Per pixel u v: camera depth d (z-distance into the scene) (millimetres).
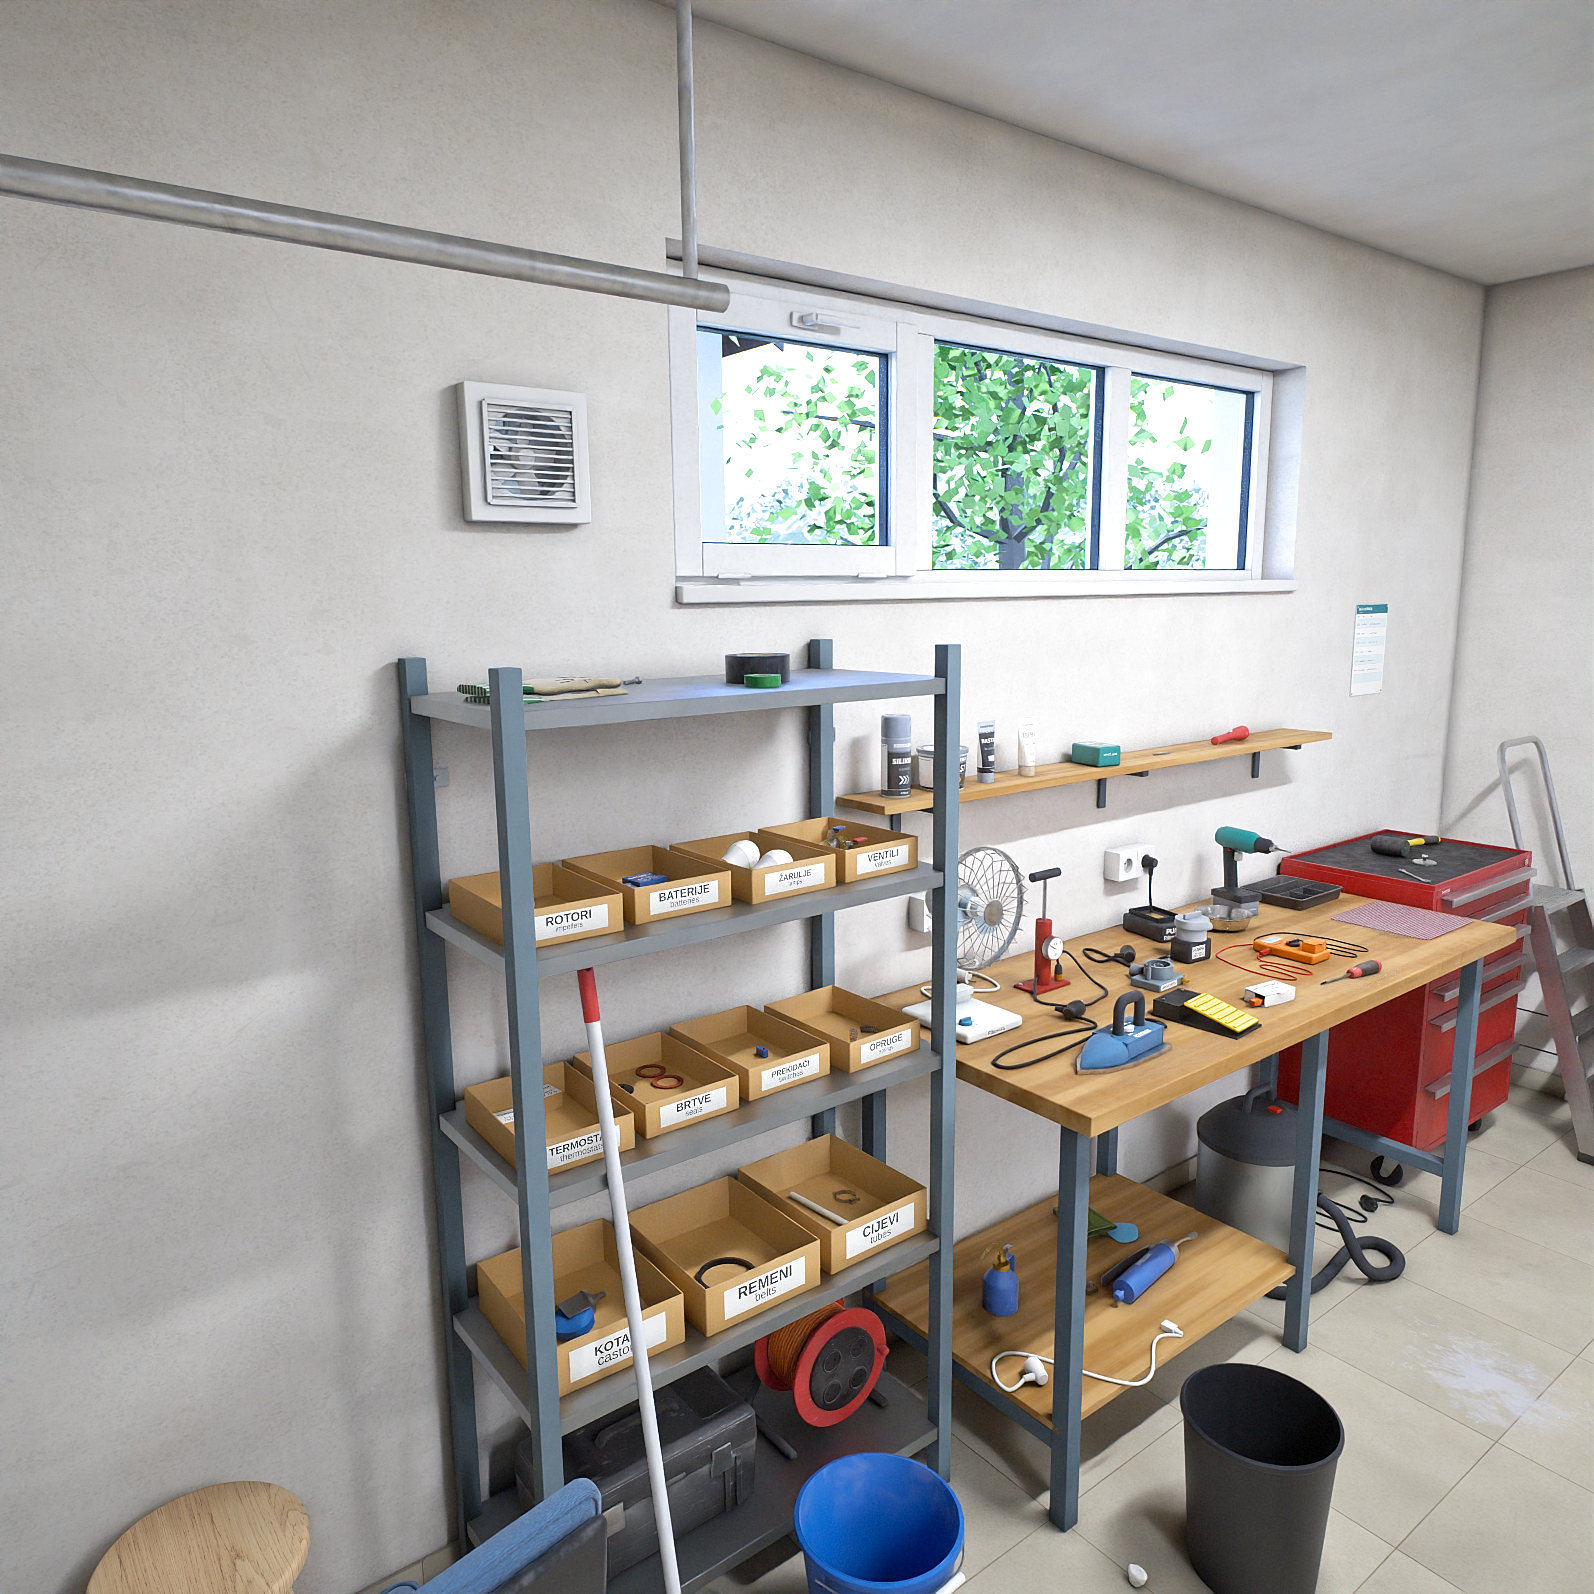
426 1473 2092
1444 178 2918
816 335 2388
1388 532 3794
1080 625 2902
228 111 1627
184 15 1581
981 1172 2943
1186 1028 2410
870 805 2388
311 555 1770
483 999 2040
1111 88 2362
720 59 2085
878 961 2622
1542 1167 3605
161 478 1635
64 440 1560
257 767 1762
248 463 1700
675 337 2189
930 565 2698
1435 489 3953
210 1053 1774
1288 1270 2711
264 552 1729
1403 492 3820
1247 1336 2813
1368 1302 2940
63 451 1560
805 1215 2178
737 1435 2108
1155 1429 2507
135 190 660
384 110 1751
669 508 2140
